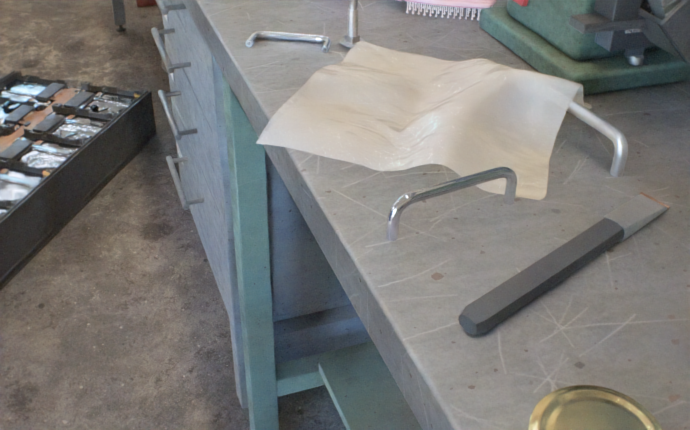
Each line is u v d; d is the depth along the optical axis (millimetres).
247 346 1278
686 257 506
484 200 557
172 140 2414
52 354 1657
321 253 1420
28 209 1871
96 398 1560
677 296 474
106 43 3032
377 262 497
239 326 1387
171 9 1241
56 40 3055
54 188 1961
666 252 511
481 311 442
